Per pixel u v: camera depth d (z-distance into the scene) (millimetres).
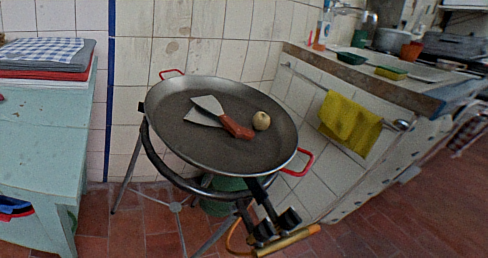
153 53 671
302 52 451
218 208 537
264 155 231
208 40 628
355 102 180
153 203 750
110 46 678
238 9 574
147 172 869
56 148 263
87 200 809
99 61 704
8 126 310
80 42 581
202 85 526
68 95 422
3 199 595
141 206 744
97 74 721
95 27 667
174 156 817
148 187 857
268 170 178
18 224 517
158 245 514
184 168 841
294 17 528
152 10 625
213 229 509
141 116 758
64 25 678
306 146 352
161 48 662
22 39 653
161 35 647
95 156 861
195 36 631
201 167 234
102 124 792
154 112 436
